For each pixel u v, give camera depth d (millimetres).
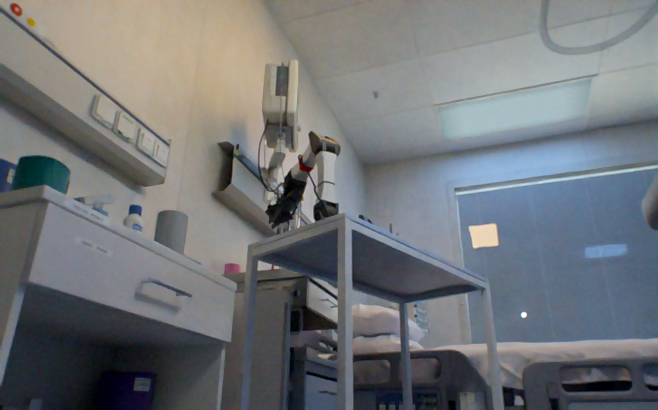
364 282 2028
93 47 1668
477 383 2142
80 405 1424
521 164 4568
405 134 4554
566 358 2106
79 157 1551
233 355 1721
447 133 4521
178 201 2010
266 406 1614
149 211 1833
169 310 1215
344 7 3190
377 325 2580
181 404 1425
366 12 3226
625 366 1990
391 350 2528
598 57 3599
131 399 1343
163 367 1490
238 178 2302
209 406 1395
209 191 2239
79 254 977
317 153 1802
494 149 4712
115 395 1334
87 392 1453
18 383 1256
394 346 2526
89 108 1494
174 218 1550
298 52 3573
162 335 1333
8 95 1324
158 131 1943
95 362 1494
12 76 1270
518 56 3595
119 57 1784
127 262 1099
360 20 3290
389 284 2054
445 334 4221
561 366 2062
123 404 1330
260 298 1771
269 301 1754
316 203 1723
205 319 1354
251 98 2774
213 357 1448
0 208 957
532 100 4061
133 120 1651
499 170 4616
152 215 1846
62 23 1554
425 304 3868
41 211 921
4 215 945
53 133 1469
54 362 1361
